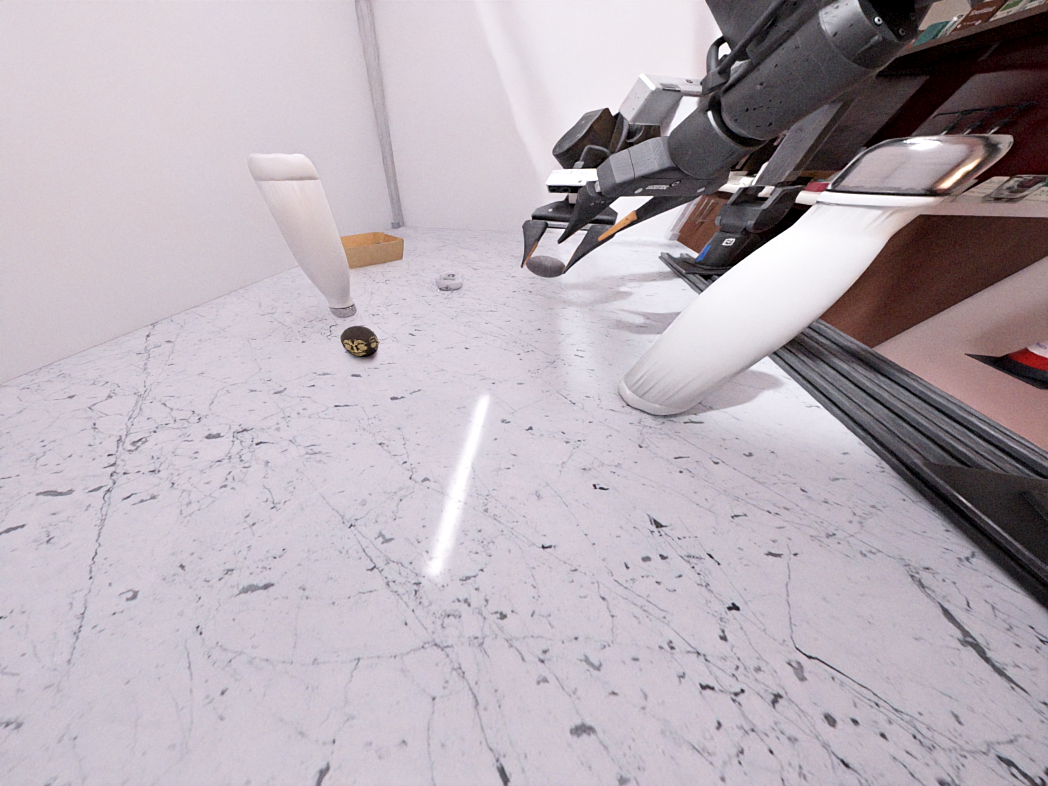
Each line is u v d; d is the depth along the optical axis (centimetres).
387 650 14.7
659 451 24.8
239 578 17.2
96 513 20.5
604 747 12.2
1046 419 85.1
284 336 41.5
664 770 11.8
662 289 56.8
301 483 22.4
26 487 22.1
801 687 13.6
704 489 21.9
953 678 13.8
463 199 101.5
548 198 95.4
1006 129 106.2
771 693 13.5
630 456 24.4
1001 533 17.3
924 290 106.8
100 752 12.1
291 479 22.7
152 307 44.5
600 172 23.5
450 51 73.1
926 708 13.1
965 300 106.3
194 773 11.7
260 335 41.8
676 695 13.4
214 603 16.3
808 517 20.1
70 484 22.3
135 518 20.2
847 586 16.9
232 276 55.5
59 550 18.5
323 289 41.0
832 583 17.0
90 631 15.3
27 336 33.7
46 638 15.1
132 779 11.6
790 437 26.0
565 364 35.6
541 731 12.6
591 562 17.9
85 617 15.8
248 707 13.1
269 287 58.1
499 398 30.4
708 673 14.0
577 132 36.9
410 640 15.0
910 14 13.7
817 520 20.0
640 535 19.2
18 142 30.1
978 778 11.6
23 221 31.6
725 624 15.5
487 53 72.0
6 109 29.1
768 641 14.9
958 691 13.5
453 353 37.7
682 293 55.0
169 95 40.6
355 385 32.3
